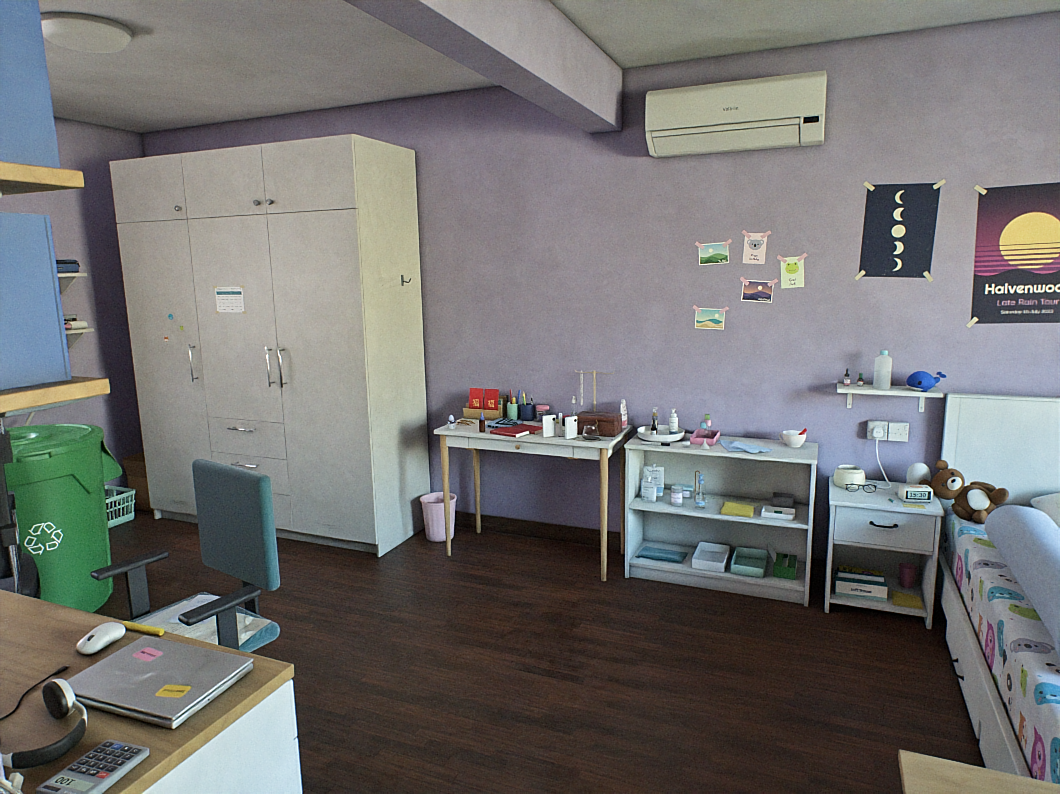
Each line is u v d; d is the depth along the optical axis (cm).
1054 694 182.5
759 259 347.3
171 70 344.7
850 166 324.9
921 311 323.6
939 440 329.7
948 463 324.1
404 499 419.5
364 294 372.9
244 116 447.8
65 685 138.0
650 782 220.1
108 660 154.2
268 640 229.1
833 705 256.7
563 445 358.0
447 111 399.5
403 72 356.0
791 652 292.3
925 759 156.6
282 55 324.5
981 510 300.0
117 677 147.6
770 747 235.0
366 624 322.5
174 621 233.4
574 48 291.7
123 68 339.9
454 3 200.1
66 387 106.2
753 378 358.2
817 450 334.3
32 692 147.5
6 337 102.4
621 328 381.0
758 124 319.4
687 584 355.1
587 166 373.3
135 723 136.5
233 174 390.3
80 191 456.2
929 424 330.2
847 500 313.7
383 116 416.2
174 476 450.8
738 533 371.1
